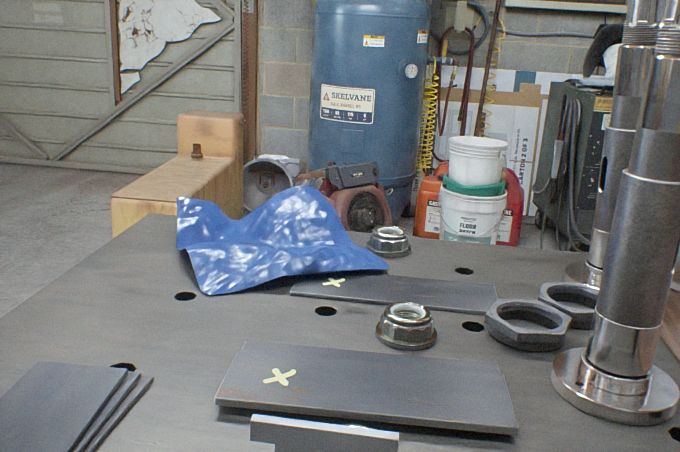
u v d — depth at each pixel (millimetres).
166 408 326
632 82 450
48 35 4117
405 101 3175
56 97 4241
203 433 308
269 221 578
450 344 407
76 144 4279
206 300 449
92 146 4313
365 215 2866
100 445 295
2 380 341
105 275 480
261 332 408
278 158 3773
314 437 136
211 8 3930
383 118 3149
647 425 334
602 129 2861
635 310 331
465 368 370
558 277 526
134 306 434
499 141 3010
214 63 4036
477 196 2895
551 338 399
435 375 352
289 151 4100
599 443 317
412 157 3342
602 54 3009
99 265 498
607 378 345
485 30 3671
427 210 3305
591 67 3121
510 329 402
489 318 417
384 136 3181
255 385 333
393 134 3196
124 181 4126
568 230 3030
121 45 4042
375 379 345
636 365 340
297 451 137
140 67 4070
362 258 505
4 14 4111
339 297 460
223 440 304
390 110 3147
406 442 310
